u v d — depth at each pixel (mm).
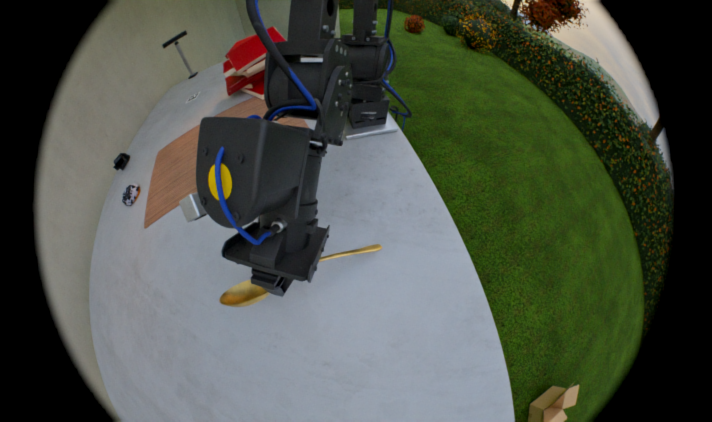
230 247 154
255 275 151
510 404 141
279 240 152
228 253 144
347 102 160
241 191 91
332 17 113
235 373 190
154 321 207
